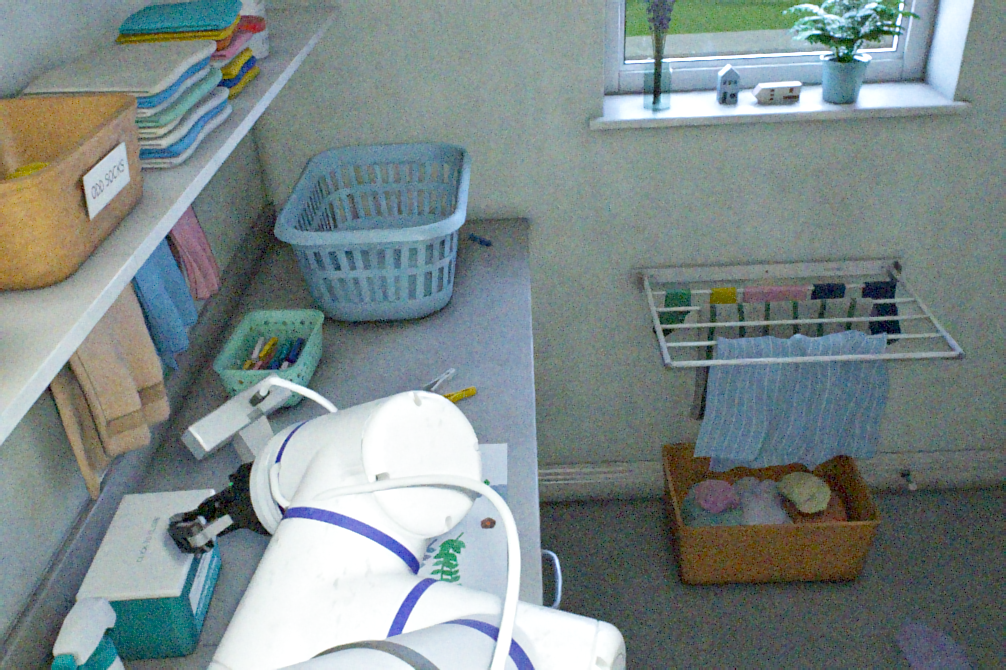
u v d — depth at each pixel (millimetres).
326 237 1663
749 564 2323
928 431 2560
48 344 744
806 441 2117
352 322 1817
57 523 1191
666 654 2190
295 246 1726
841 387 2075
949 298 2340
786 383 2035
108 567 1081
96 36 1352
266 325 1710
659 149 2140
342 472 595
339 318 1806
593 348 2427
